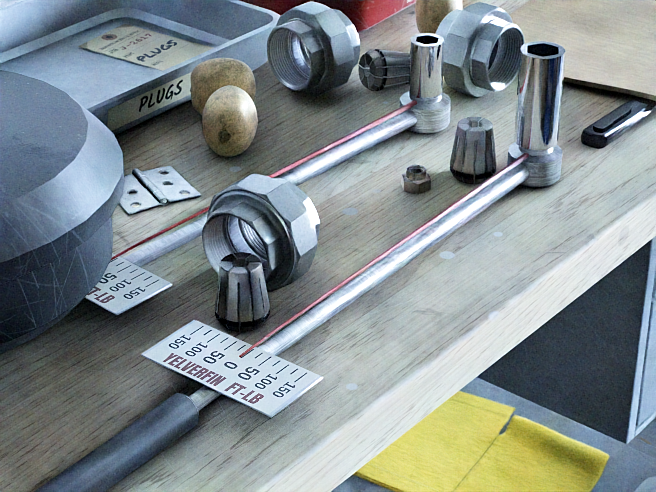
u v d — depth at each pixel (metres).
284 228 0.889
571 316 1.293
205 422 0.811
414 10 1.329
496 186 1.008
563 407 1.341
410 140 1.105
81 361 0.861
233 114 1.054
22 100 0.861
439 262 0.955
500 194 1.009
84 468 0.745
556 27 1.282
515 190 1.038
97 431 0.804
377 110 1.150
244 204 0.896
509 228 0.992
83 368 0.855
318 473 0.800
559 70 1.003
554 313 0.966
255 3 1.316
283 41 1.172
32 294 0.789
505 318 0.913
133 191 1.038
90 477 0.743
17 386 0.840
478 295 0.921
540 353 1.333
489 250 0.967
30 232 0.767
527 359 1.346
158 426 0.777
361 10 1.261
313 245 0.904
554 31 1.274
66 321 0.897
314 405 0.824
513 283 0.932
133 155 1.086
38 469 0.776
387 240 0.979
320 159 1.043
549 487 1.856
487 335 0.902
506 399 2.021
